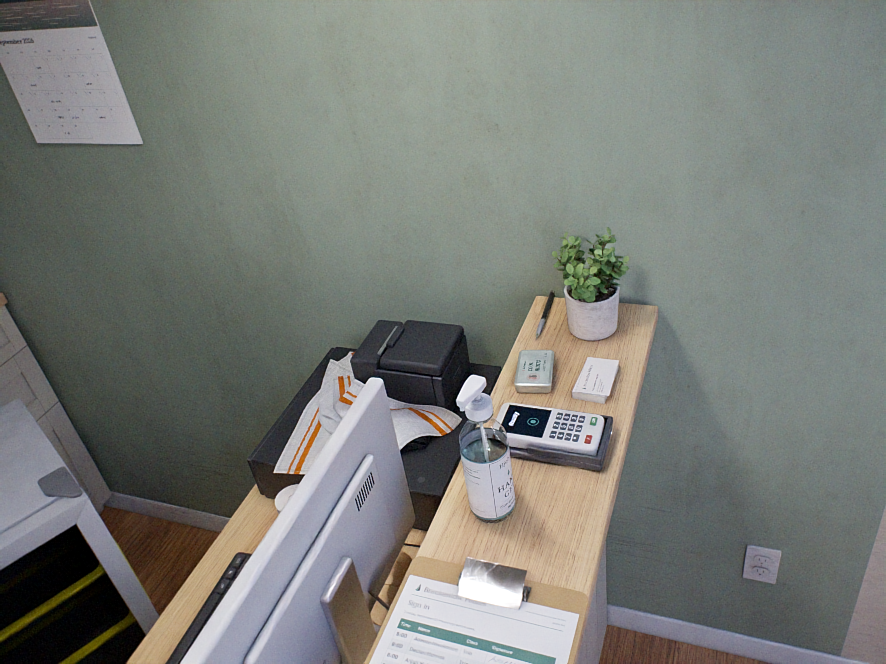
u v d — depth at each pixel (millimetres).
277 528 867
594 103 1203
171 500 2456
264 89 1404
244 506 1479
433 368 1369
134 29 1426
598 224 1327
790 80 1084
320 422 1465
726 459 1540
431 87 1285
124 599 1564
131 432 2293
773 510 1577
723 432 1502
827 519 1541
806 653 1796
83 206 1768
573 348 1290
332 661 975
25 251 1947
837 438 1416
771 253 1248
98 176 1692
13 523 1395
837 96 1075
